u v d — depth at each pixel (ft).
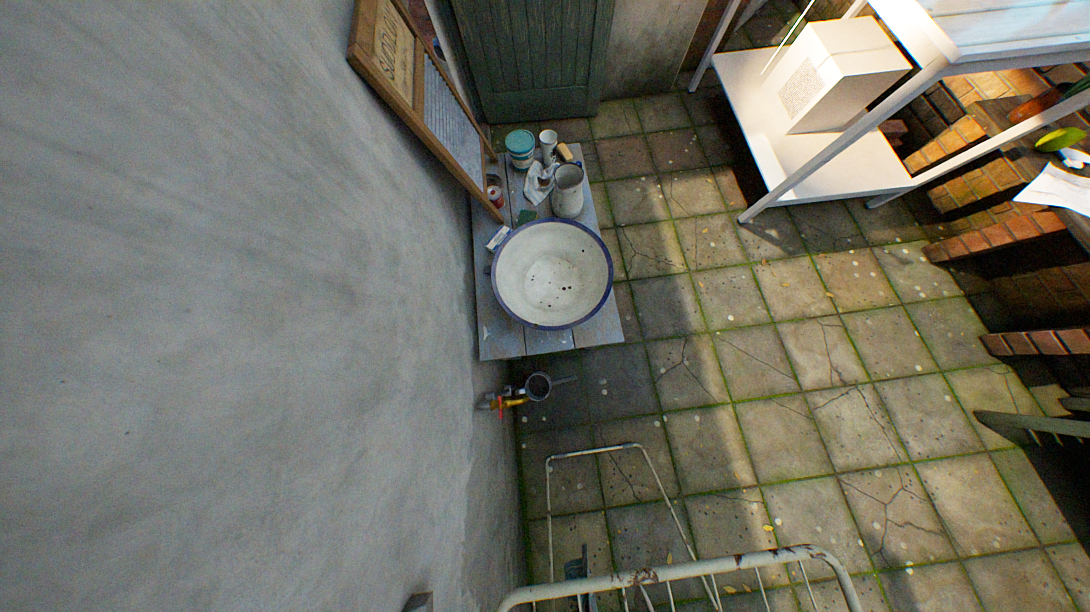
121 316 0.522
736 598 3.514
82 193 0.498
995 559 3.547
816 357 4.407
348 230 1.180
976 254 4.573
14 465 0.402
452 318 2.269
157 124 0.613
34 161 0.454
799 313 4.638
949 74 2.497
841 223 5.143
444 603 1.514
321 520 0.865
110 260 0.519
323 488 0.888
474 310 2.963
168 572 0.534
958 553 3.579
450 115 2.303
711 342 4.540
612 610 3.517
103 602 0.459
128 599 0.484
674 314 4.703
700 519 3.785
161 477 0.543
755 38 6.843
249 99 0.830
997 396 4.141
